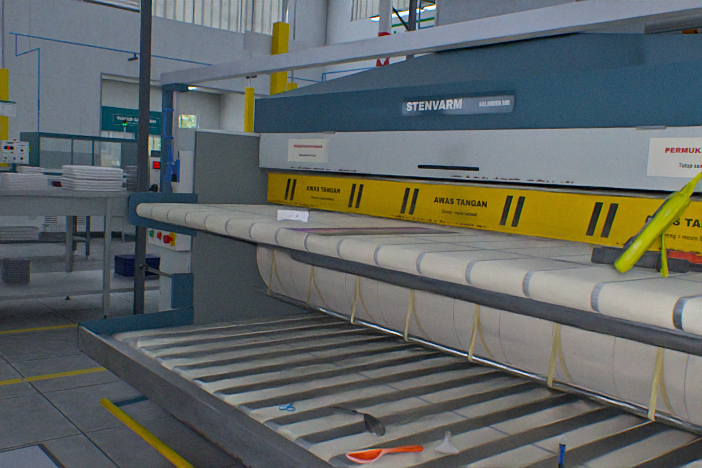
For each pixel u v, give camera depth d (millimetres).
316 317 3534
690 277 1495
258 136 3423
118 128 12752
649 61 1874
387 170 2655
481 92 2288
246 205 3264
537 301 1529
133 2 12559
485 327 2326
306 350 2882
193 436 2943
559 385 2069
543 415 2241
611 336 1962
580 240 2085
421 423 2104
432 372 2663
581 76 2014
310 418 2101
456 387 2483
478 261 1589
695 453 2006
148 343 2850
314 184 3114
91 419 3077
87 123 12170
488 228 2353
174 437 2922
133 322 3081
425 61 2694
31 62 11517
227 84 13773
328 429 2020
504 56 2368
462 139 2362
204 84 13466
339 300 2979
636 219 1949
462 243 1975
